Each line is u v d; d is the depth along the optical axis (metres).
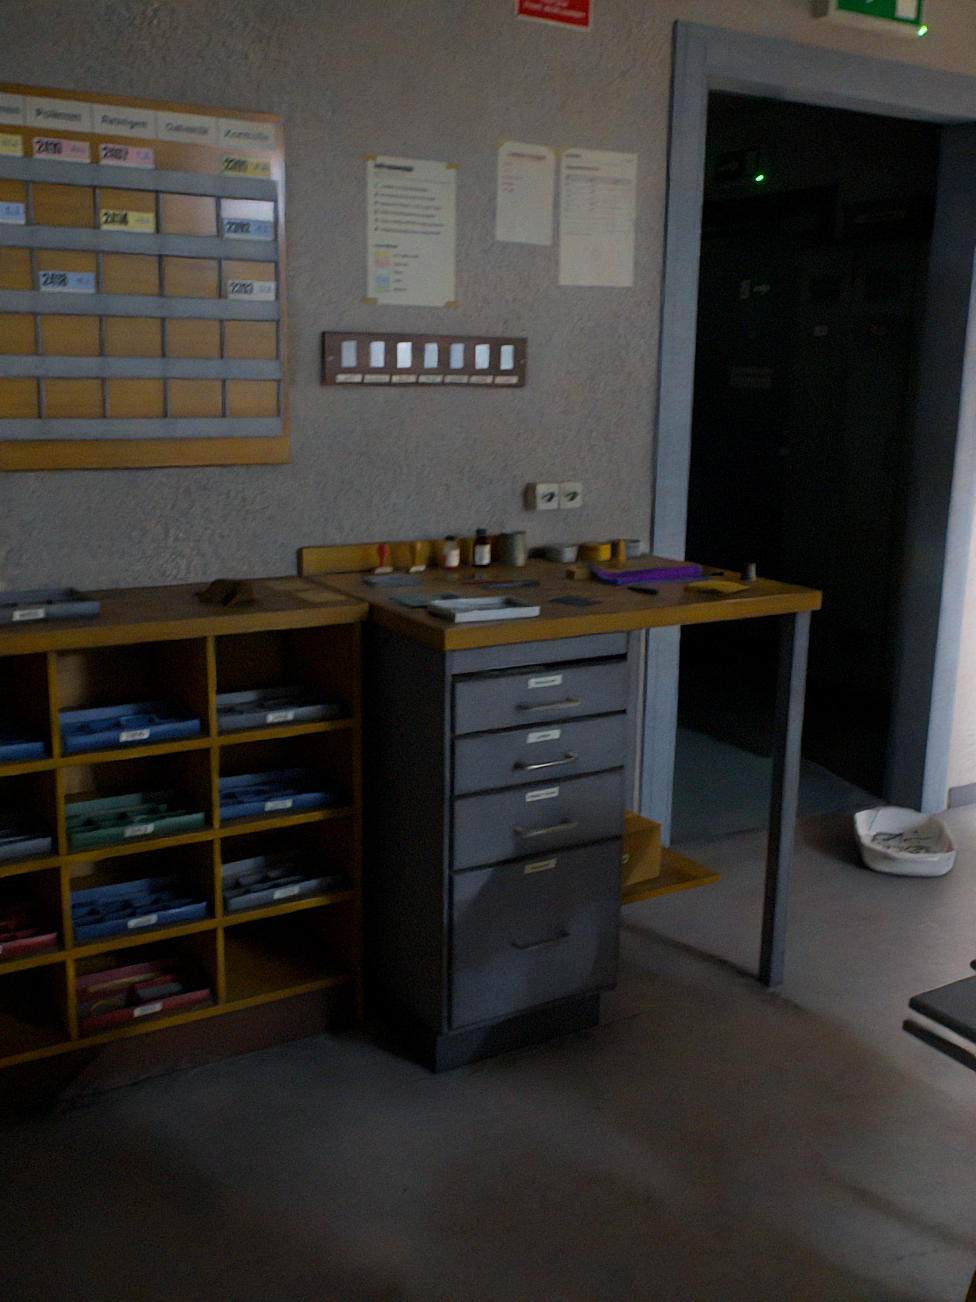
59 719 2.413
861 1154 2.273
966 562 3.864
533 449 3.012
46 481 2.464
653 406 3.166
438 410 2.864
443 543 2.916
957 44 3.441
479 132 2.780
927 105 3.414
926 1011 1.219
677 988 2.866
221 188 2.485
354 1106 2.391
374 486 2.821
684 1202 2.134
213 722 2.370
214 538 2.658
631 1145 2.287
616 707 2.484
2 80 2.287
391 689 2.479
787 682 2.728
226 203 2.503
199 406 2.556
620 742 2.507
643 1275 1.961
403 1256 1.993
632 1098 2.433
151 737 2.341
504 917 2.446
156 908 2.463
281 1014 2.587
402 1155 2.247
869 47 3.288
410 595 2.547
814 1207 2.127
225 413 2.580
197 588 2.583
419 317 2.795
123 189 2.401
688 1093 2.453
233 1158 2.230
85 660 2.559
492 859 2.404
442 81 2.713
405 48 2.657
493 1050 2.566
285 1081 2.470
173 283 2.482
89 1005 2.472
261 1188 2.151
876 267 4.817
